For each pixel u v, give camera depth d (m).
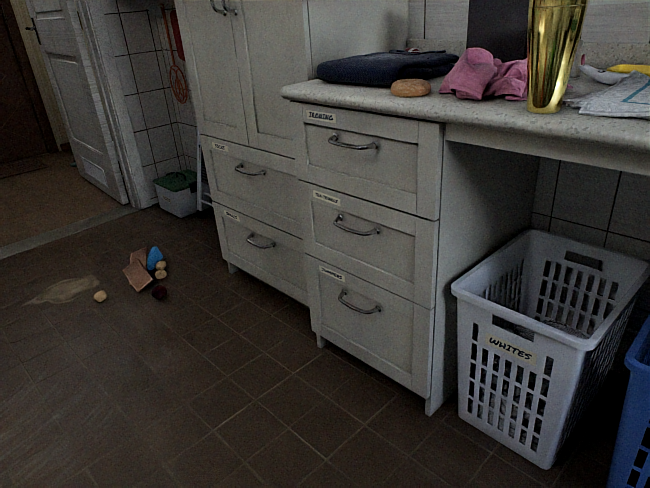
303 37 1.248
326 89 1.151
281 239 1.689
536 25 0.752
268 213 1.687
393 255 1.196
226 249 2.029
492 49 1.161
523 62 0.953
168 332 1.780
